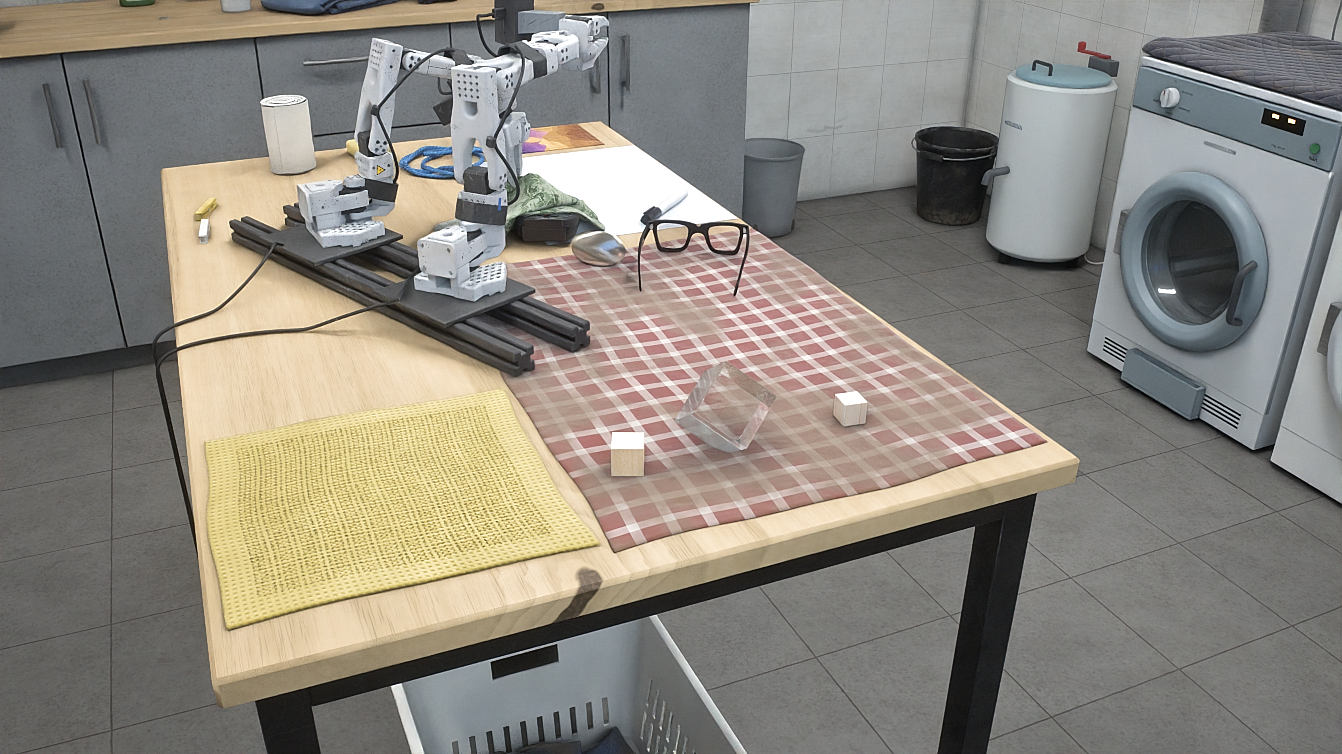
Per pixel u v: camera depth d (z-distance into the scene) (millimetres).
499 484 1043
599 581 922
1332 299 2462
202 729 1907
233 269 1503
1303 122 2444
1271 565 2353
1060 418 2904
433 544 959
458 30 3020
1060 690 2019
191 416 1152
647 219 1661
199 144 2876
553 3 3091
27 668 2028
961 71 4454
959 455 1100
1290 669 2068
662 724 1777
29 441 2738
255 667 824
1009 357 3215
